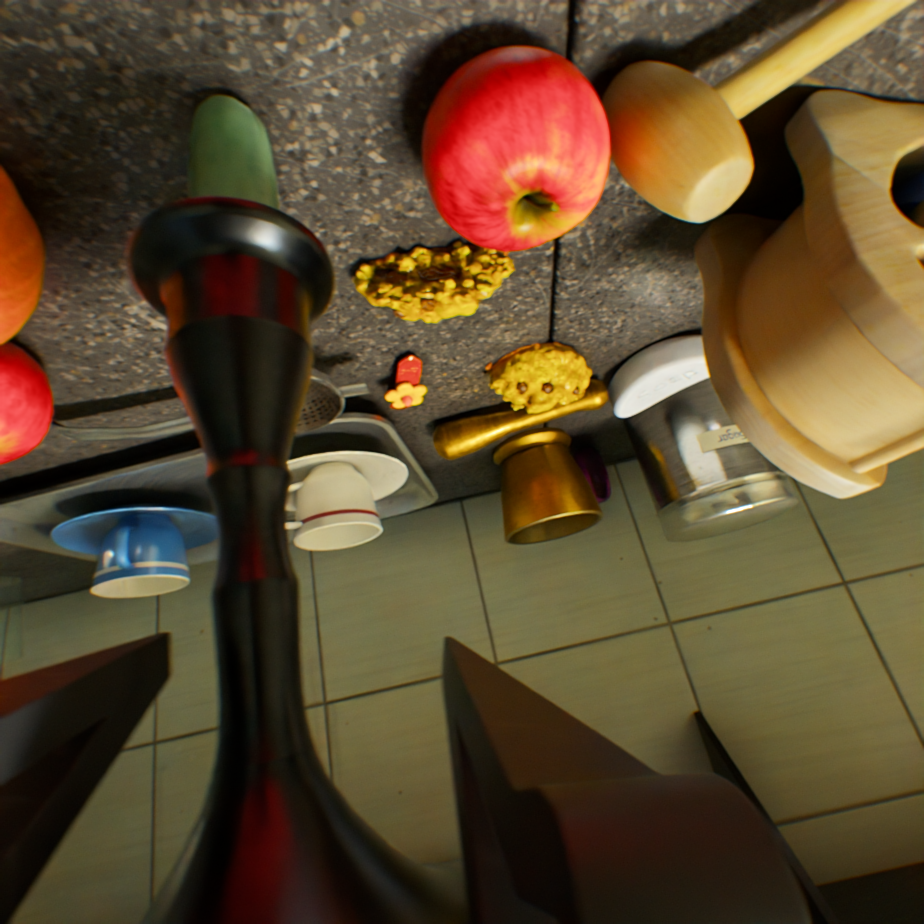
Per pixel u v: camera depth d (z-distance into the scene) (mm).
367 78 190
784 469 238
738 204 289
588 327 368
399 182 232
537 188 179
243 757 104
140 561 441
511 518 491
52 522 466
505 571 623
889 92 243
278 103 191
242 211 139
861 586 578
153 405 344
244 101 188
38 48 162
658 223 289
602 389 424
